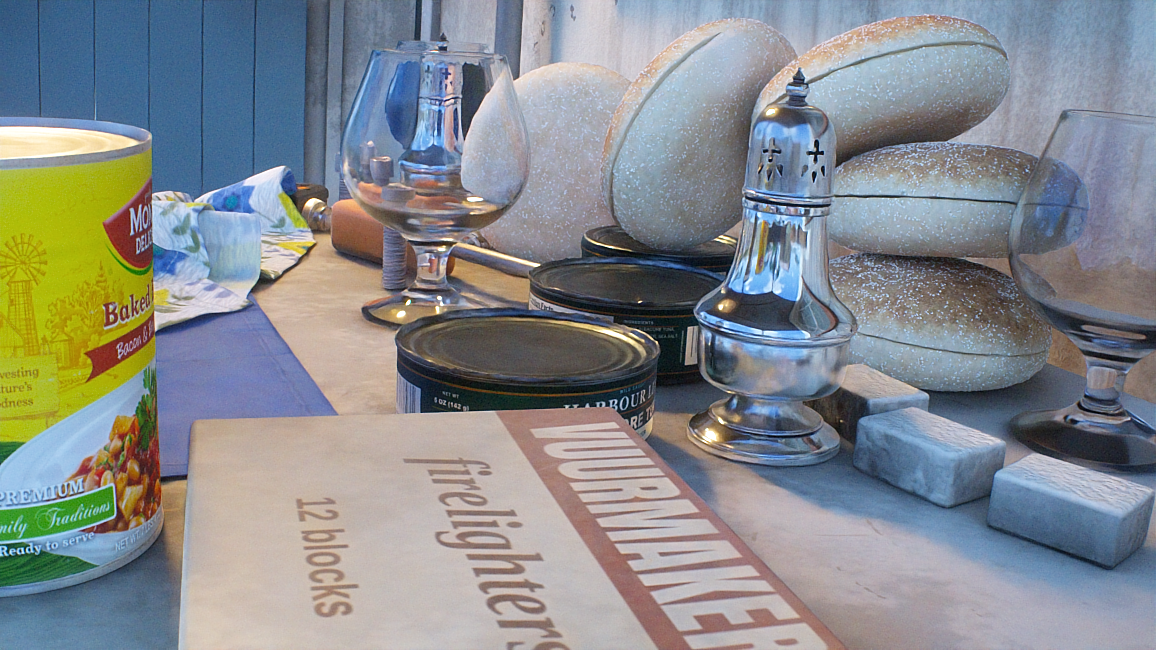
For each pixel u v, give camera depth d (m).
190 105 2.135
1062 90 0.585
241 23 2.132
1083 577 0.307
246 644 0.185
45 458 0.257
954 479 0.347
